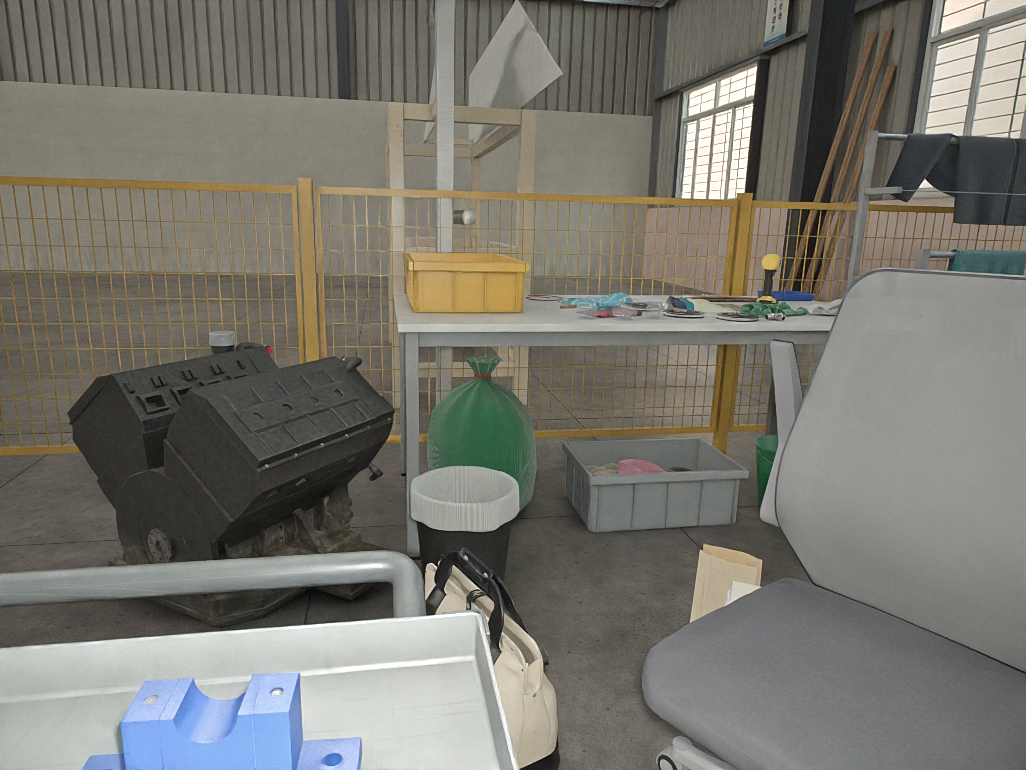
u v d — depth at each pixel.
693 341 2.256
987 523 1.033
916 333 1.168
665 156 13.720
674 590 2.107
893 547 1.148
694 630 1.118
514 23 3.828
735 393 3.286
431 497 2.084
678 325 2.202
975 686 0.995
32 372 4.707
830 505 1.210
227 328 6.712
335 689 0.450
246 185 2.696
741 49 10.812
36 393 4.174
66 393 4.191
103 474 1.914
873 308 1.225
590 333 2.188
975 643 1.128
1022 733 0.913
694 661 1.030
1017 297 1.078
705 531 2.519
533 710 1.276
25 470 2.942
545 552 2.328
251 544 1.948
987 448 1.055
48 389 4.273
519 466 2.490
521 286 2.332
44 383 4.418
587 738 1.493
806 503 1.242
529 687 1.285
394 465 3.111
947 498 1.077
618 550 2.356
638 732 1.515
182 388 1.926
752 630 1.109
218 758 0.347
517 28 3.747
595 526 2.478
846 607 1.204
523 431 2.491
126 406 1.815
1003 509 1.021
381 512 2.612
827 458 1.215
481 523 1.856
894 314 1.199
